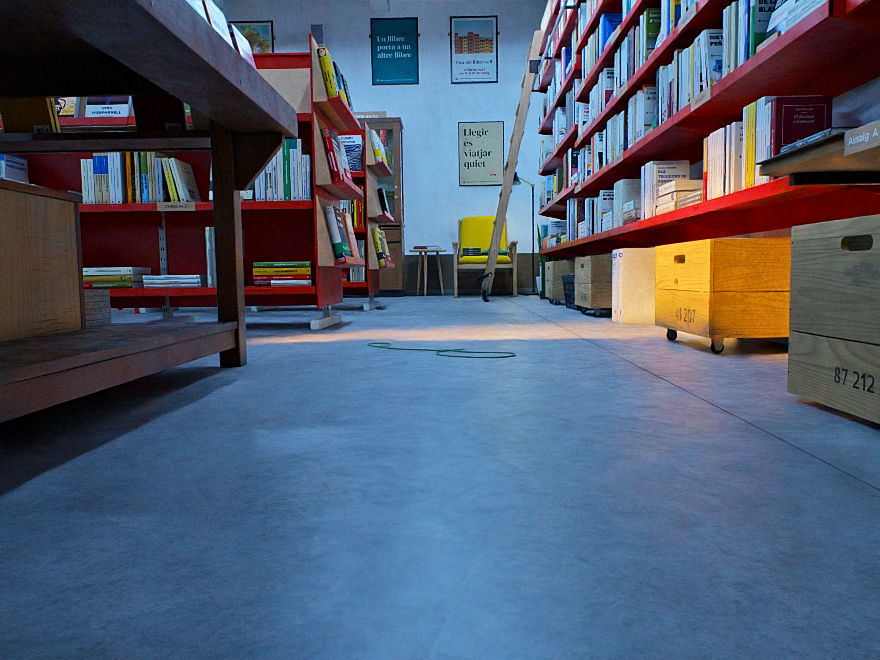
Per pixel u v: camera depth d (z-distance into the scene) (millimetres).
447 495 741
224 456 917
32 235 1400
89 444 996
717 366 1709
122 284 3075
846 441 947
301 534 635
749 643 438
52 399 1003
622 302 3150
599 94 3770
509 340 2456
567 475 808
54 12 967
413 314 4177
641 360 1847
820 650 429
